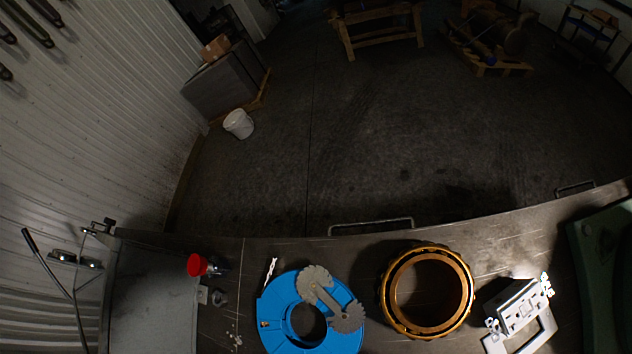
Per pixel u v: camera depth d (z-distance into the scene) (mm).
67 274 520
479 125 1088
